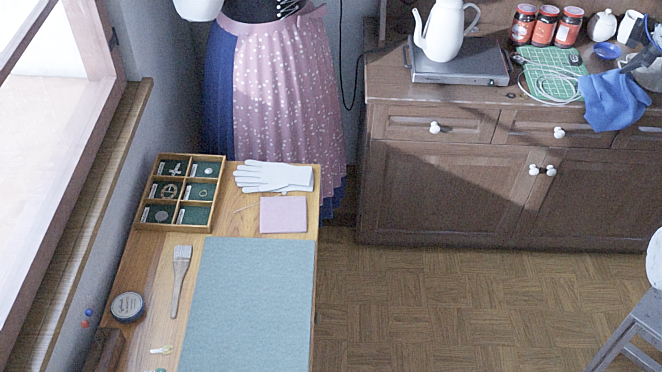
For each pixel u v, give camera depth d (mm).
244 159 1865
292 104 1791
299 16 1664
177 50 1995
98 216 1281
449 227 2293
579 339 2202
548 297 2325
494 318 2248
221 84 1737
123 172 1509
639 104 1819
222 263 1454
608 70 1944
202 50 2249
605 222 2258
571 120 1872
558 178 2083
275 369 1269
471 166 2035
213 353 1288
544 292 2340
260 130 1796
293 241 1511
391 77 1863
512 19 2102
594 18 2027
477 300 2300
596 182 2089
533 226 2291
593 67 1952
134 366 1265
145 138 1681
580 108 1809
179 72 2033
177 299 1376
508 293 2329
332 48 2236
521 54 1981
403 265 2400
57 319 1105
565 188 2115
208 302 1376
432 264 2410
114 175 1368
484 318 2246
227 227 1540
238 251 1482
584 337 2209
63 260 1197
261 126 1790
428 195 2152
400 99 1791
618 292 2356
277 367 1272
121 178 1496
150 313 1355
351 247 2452
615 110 1798
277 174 1661
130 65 1580
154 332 1322
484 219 2252
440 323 2222
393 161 2025
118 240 1491
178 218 1546
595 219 2245
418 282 2346
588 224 2268
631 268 2442
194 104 2278
